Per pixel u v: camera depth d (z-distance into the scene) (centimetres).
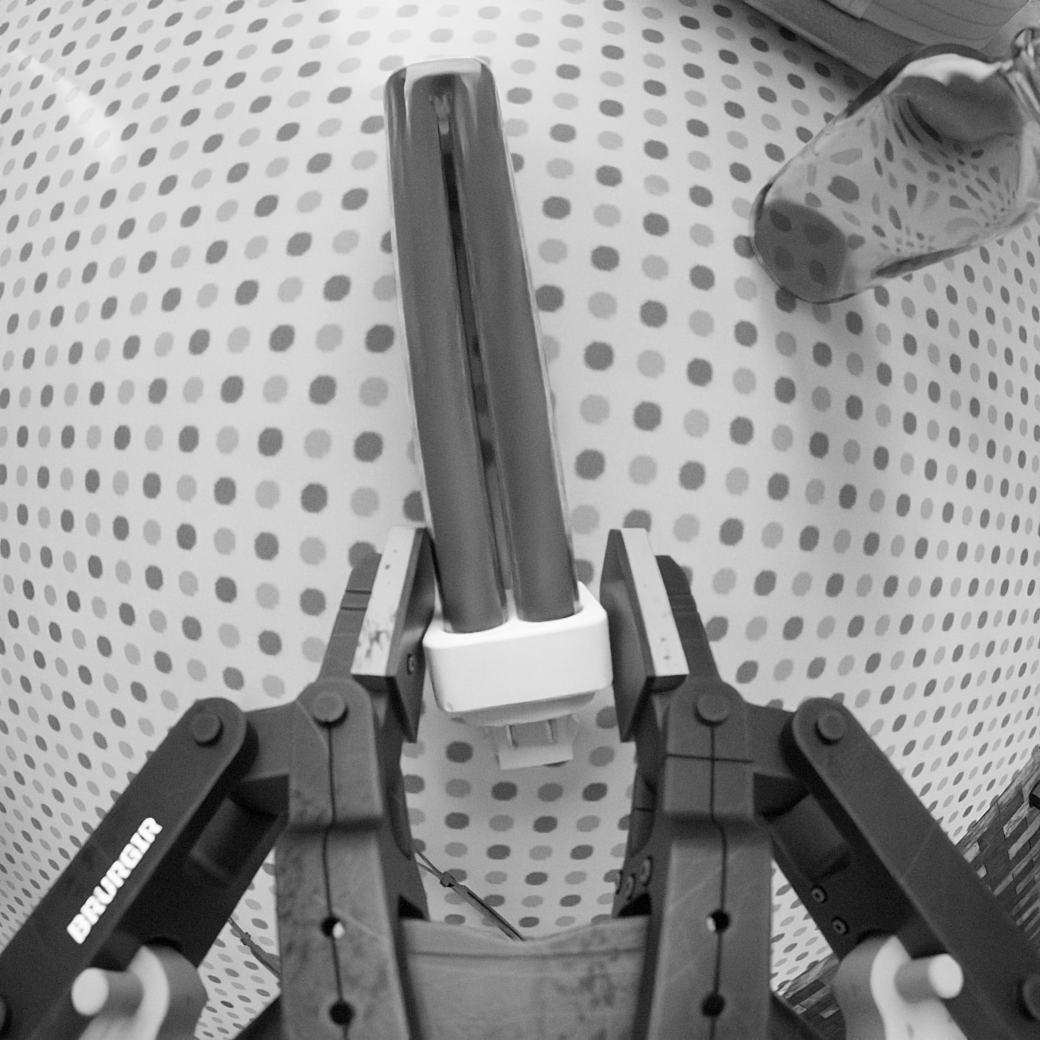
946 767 14.1
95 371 10.3
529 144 10.4
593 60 10.1
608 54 10.1
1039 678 14.2
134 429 10.6
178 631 11.4
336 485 11.2
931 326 11.7
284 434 11.0
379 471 11.3
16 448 10.2
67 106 8.7
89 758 11.7
